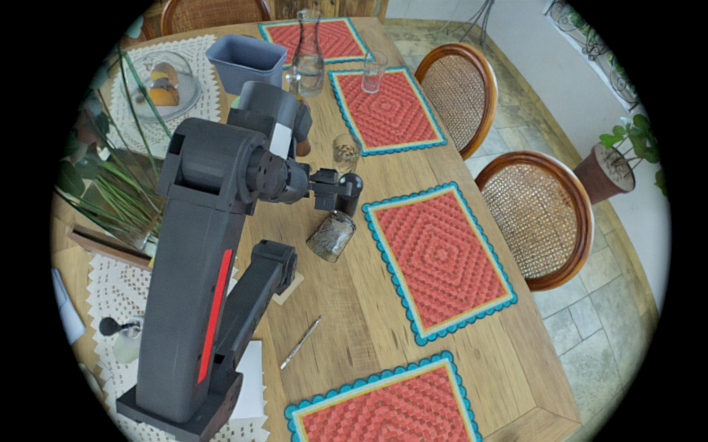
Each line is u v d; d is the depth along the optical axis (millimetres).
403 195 748
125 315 521
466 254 709
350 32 1019
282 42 934
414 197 751
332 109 837
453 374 585
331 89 872
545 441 554
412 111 886
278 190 306
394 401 547
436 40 2471
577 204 650
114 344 496
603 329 1560
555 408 588
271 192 254
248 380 470
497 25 2441
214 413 224
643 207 1664
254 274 423
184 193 190
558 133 2197
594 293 1650
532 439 553
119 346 449
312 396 530
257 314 374
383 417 535
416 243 699
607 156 1590
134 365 488
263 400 510
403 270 663
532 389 600
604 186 1576
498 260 722
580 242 648
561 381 617
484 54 2379
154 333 194
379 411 535
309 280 621
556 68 2037
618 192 1561
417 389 564
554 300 1580
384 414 535
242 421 489
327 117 821
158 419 192
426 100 924
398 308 629
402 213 731
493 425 557
